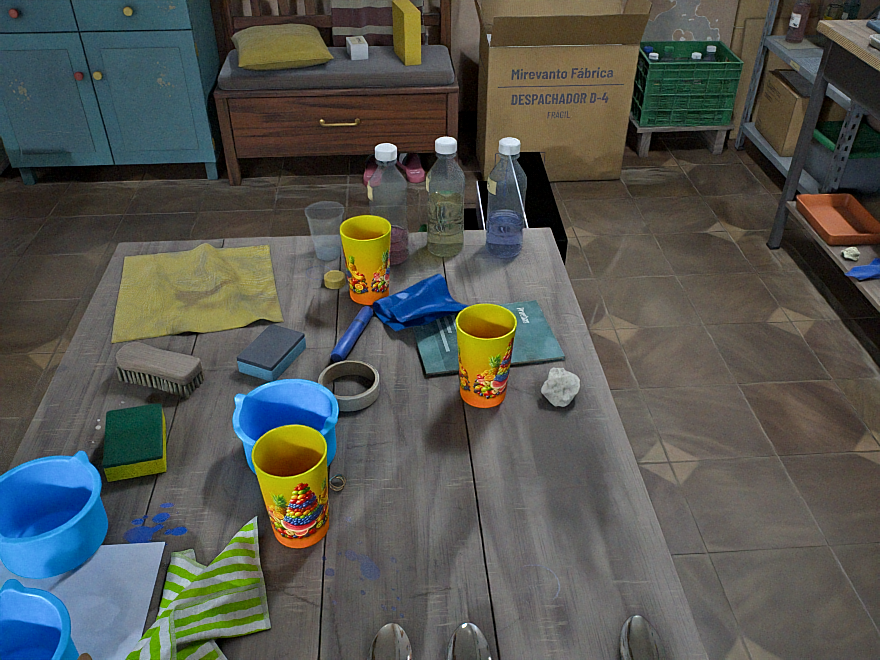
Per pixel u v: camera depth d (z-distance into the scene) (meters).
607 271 2.776
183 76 3.029
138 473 0.984
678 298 2.645
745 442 2.108
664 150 3.585
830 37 2.388
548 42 2.958
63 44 2.928
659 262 2.825
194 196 3.214
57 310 2.578
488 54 2.981
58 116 3.086
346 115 3.137
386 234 1.221
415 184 3.306
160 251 1.421
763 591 1.742
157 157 3.221
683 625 0.828
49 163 3.202
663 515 1.910
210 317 1.259
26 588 0.775
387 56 3.203
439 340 1.204
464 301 1.299
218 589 0.845
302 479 0.828
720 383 2.299
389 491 0.973
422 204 3.167
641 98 3.431
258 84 3.044
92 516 0.874
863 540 1.853
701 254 2.869
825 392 2.269
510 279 1.352
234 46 3.309
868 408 2.217
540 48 2.978
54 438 1.044
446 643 0.811
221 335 1.223
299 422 1.061
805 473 2.020
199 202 3.173
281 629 0.823
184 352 1.190
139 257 1.397
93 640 0.810
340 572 0.879
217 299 1.297
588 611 0.841
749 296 2.656
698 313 2.577
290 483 0.826
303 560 0.891
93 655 0.797
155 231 2.987
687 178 3.361
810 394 2.262
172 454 1.021
